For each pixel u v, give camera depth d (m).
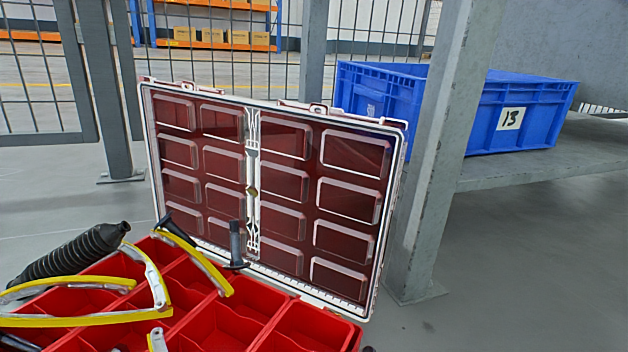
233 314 0.418
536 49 0.845
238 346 0.425
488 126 0.638
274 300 0.453
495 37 0.373
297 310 0.438
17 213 0.681
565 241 0.724
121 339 0.422
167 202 0.550
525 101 0.635
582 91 0.758
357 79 0.703
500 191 0.948
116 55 3.606
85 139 0.793
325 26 0.774
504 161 0.640
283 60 4.442
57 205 0.719
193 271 0.516
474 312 0.515
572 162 0.663
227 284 0.427
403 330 0.474
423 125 0.432
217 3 4.928
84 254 0.455
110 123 0.790
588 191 0.991
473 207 0.844
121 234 0.472
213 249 0.525
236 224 0.474
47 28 4.992
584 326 0.504
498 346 0.460
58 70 2.403
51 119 1.294
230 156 0.444
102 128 0.788
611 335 0.491
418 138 0.443
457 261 0.632
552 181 1.047
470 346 0.457
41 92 1.713
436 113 0.408
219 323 0.440
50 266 0.454
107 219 0.683
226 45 5.207
